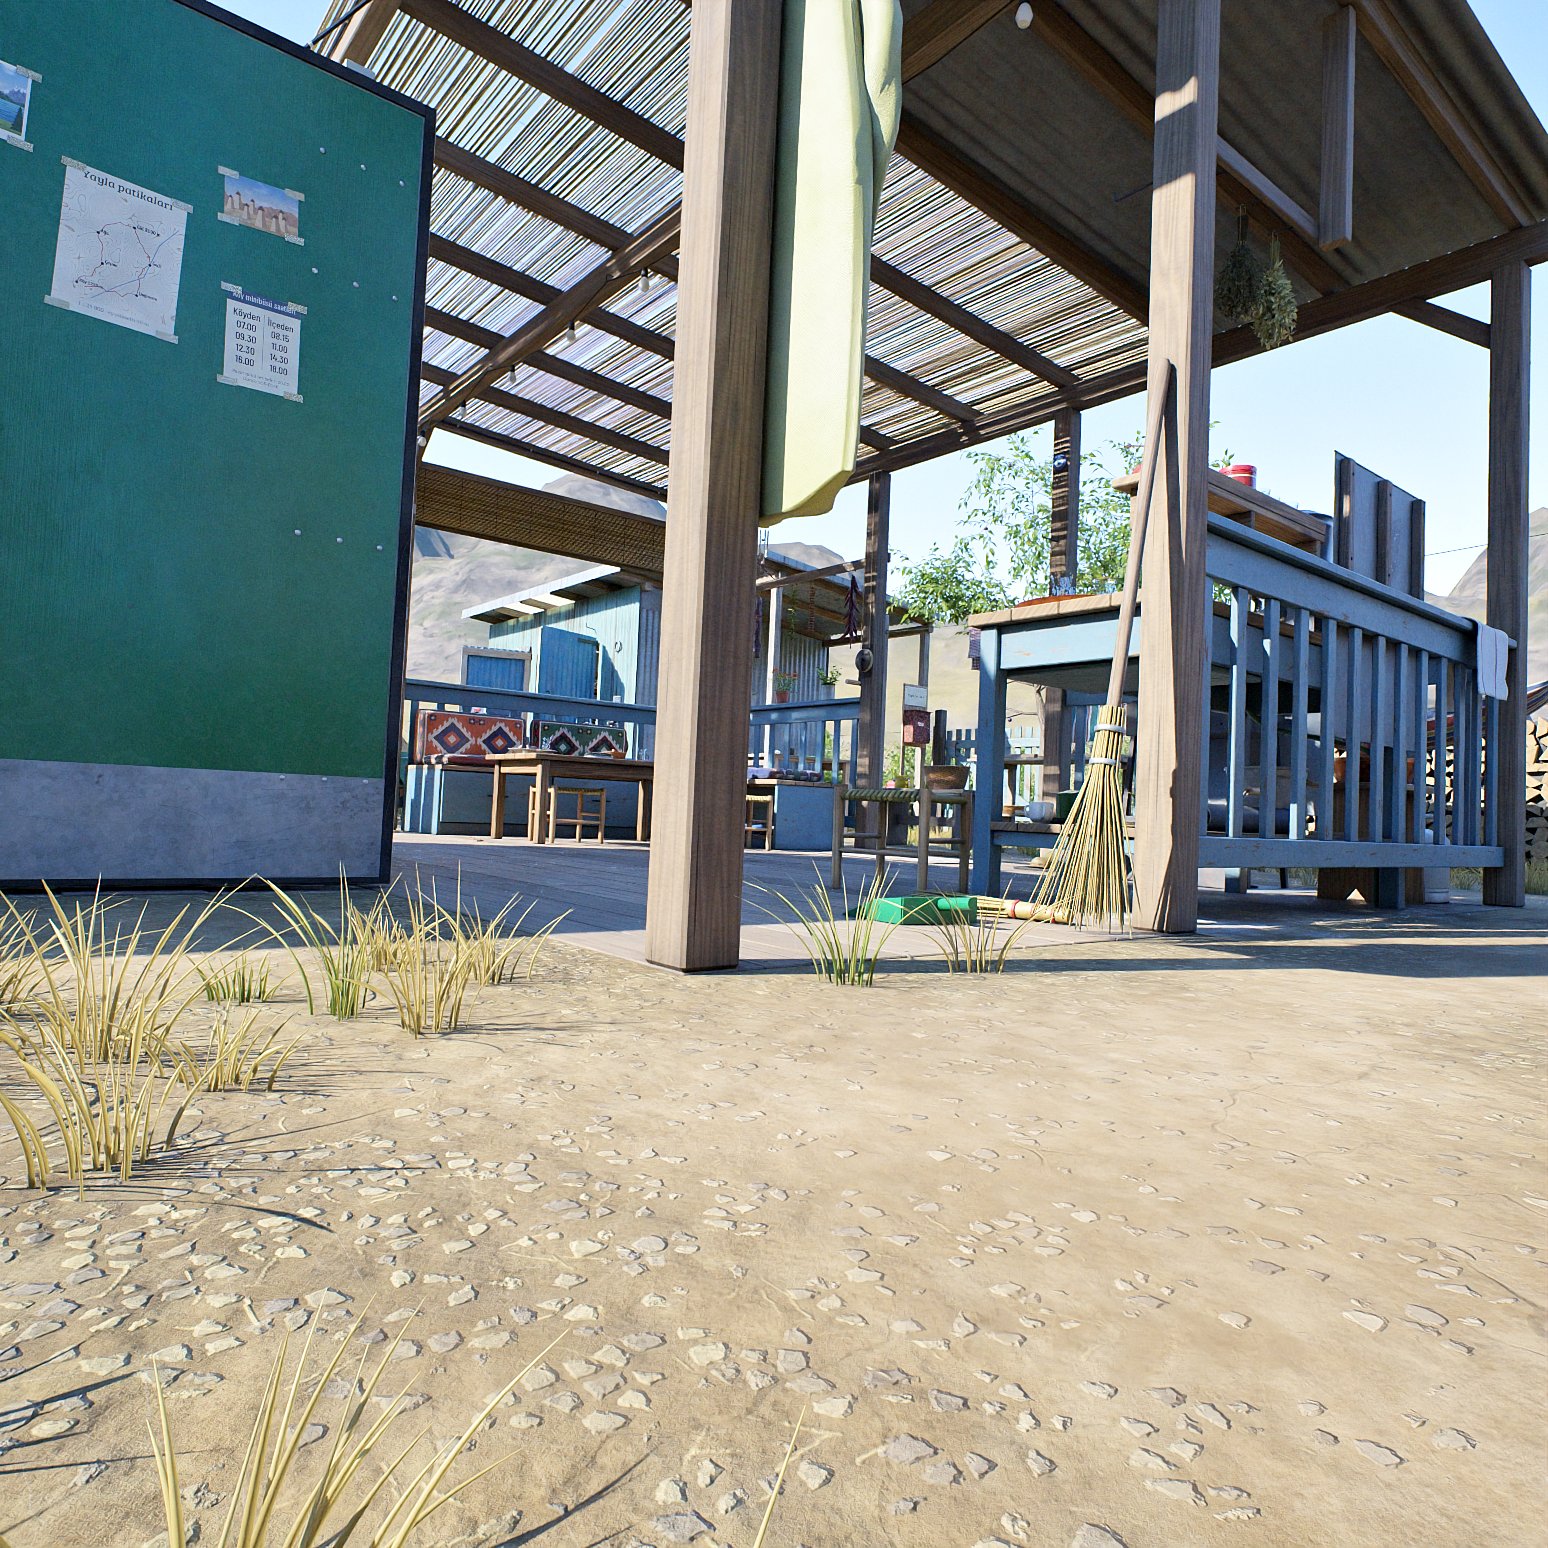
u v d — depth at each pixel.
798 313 1.435
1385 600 2.916
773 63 1.479
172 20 2.140
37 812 1.985
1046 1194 0.625
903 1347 0.437
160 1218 0.534
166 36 2.133
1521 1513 0.347
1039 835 2.605
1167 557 2.201
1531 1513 0.347
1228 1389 0.416
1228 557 2.361
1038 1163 0.681
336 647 2.339
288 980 1.212
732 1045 0.980
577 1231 0.541
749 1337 0.440
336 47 3.192
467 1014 1.067
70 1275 0.468
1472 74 3.126
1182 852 2.162
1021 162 3.689
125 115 2.086
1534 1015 1.353
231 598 2.203
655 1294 0.475
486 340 5.253
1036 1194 0.624
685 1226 0.553
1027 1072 0.926
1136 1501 0.344
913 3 3.032
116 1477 0.334
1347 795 2.796
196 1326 0.429
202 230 2.173
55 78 2.012
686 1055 0.933
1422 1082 0.954
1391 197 3.699
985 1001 1.277
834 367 1.377
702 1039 1.000
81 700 2.032
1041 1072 0.928
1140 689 2.232
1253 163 3.580
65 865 2.013
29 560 1.981
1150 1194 0.632
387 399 2.416
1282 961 1.802
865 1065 0.925
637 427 6.387
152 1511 0.319
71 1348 0.408
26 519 1.978
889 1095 0.830
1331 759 2.710
